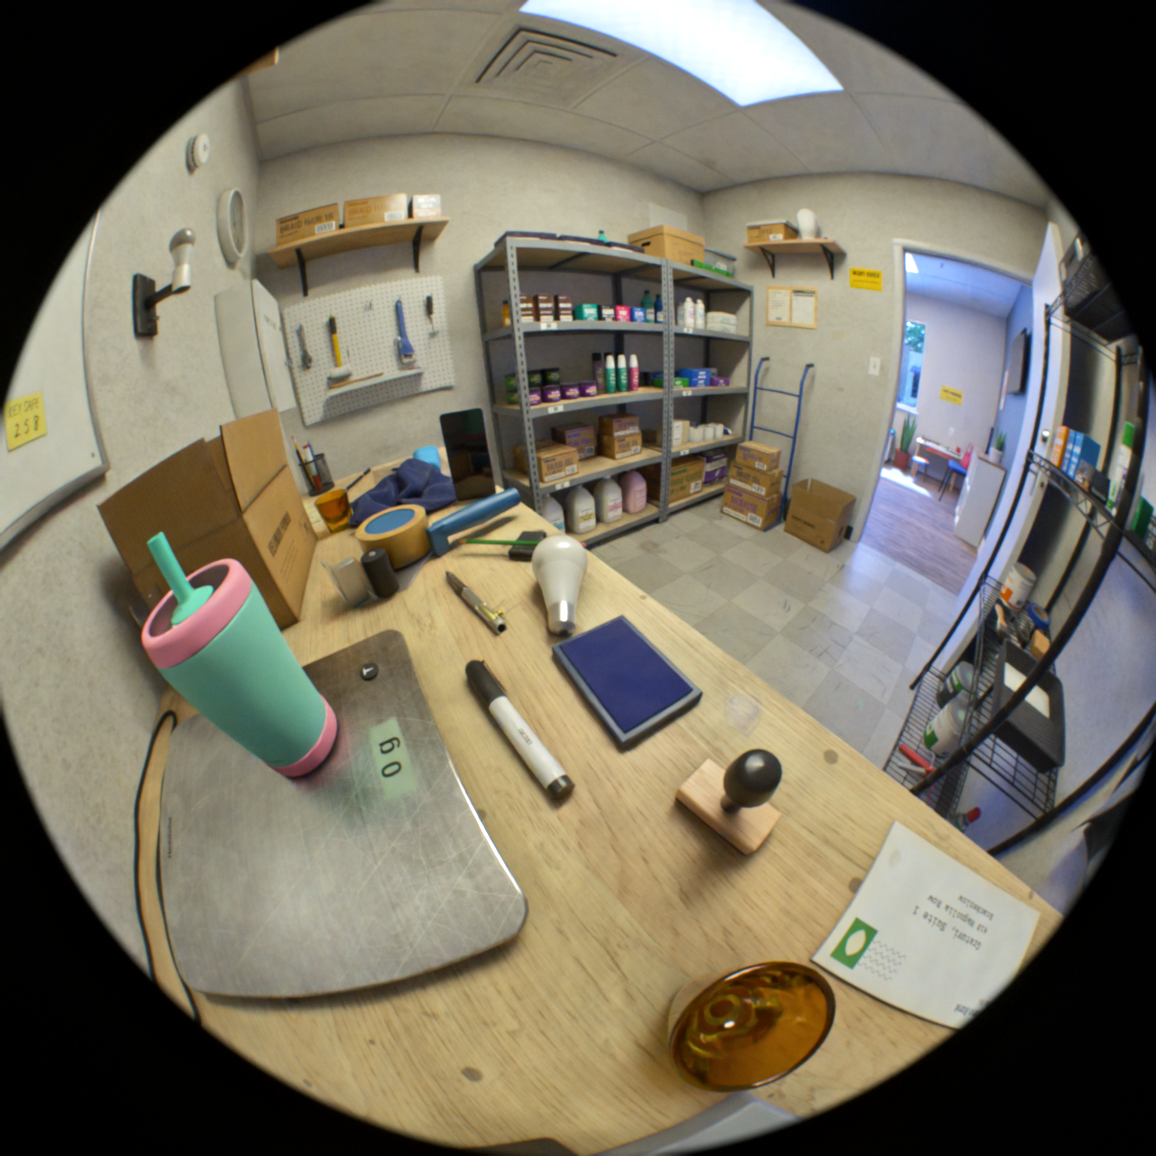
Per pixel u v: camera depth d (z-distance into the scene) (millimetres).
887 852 116
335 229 765
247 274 660
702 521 2371
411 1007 68
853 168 723
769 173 1142
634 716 229
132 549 171
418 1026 57
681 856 155
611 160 1271
